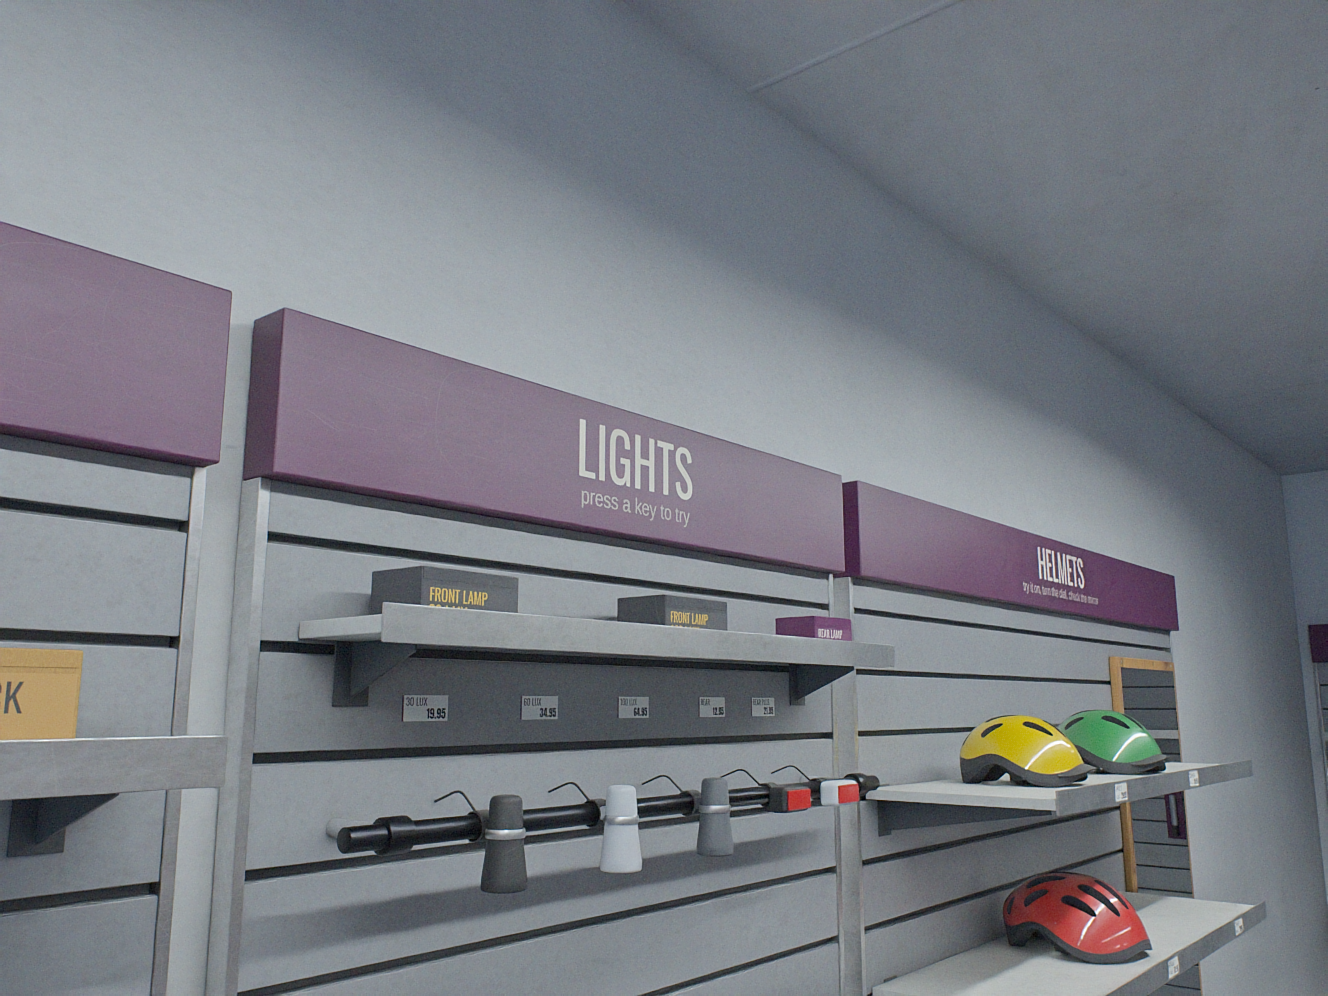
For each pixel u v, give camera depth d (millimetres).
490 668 1187
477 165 1309
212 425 947
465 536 1182
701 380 1603
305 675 1015
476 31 1334
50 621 852
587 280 1436
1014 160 2027
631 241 1517
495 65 1353
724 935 1438
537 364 1346
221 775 774
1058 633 2476
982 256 2461
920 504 1967
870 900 1725
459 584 1035
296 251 1102
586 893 1256
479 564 1209
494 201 1323
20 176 907
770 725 1574
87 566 878
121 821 875
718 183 1699
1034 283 2619
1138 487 3188
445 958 1102
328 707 1030
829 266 1938
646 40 1600
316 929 993
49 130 930
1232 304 2759
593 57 1501
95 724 868
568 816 1110
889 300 2102
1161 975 1797
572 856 1246
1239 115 1873
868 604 1832
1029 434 2578
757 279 1752
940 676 2031
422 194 1238
